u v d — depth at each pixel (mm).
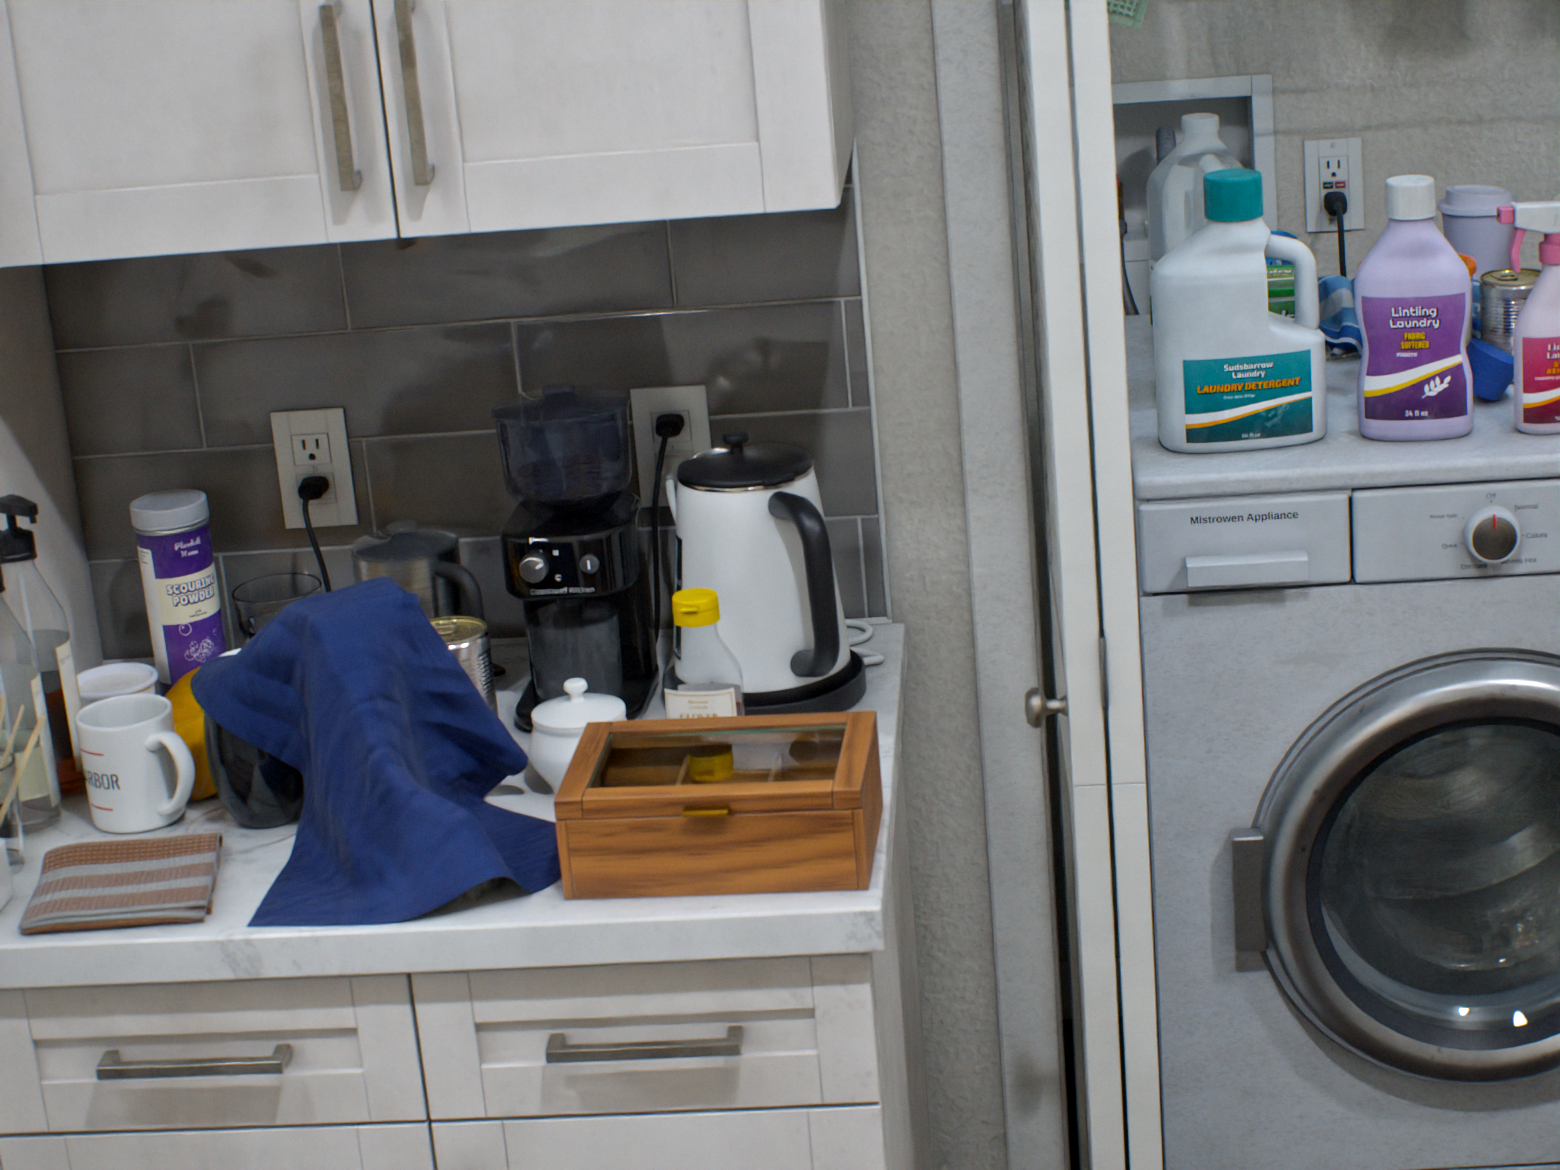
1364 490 3118
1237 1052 3325
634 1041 2446
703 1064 2442
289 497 2974
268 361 2938
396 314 2915
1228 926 3278
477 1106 2467
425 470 2963
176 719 2826
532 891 2442
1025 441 2923
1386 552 3131
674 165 2518
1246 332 3145
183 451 2973
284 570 3005
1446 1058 3263
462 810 2434
